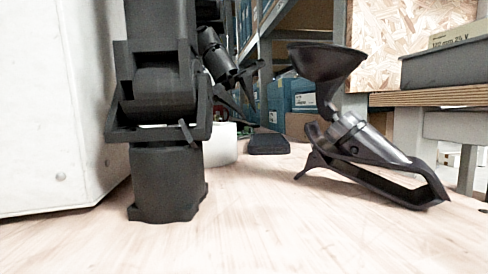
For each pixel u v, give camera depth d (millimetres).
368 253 109
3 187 147
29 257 118
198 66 175
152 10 151
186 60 149
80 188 158
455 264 99
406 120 289
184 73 150
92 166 163
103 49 196
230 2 1756
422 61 248
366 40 332
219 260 109
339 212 151
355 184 200
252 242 122
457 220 134
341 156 176
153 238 130
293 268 101
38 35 140
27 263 113
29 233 141
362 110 366
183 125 146
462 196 166
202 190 166
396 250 110
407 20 343
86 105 161
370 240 119
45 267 109
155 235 133
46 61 142
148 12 151
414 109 277
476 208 148
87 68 166
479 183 1898
